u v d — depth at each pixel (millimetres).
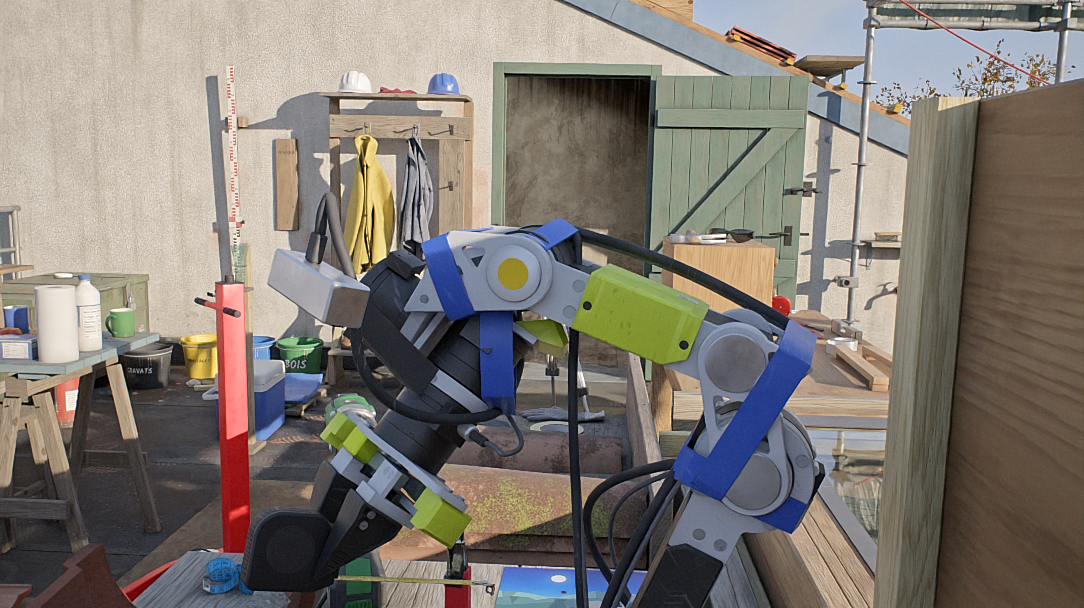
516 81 8697
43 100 5844
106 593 882
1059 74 5366
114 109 5829
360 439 600
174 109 5810
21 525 3303
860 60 5680
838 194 5678
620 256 8888
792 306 5601
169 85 5789
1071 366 412
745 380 536
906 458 550
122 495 3627
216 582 1066
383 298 604
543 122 8739
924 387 542
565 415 2256
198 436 4447
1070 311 414
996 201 494
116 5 5734
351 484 606
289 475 3910
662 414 3429
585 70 5646
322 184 5832
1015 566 459
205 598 1026
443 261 572
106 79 5804
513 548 1314
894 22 5415
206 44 5740
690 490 619
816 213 5701
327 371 5484
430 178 5791
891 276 5734
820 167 5659
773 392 532
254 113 5788
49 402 2779
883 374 2148
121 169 5883
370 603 999
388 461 582
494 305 569
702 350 542
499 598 1042
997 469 483
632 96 8662
